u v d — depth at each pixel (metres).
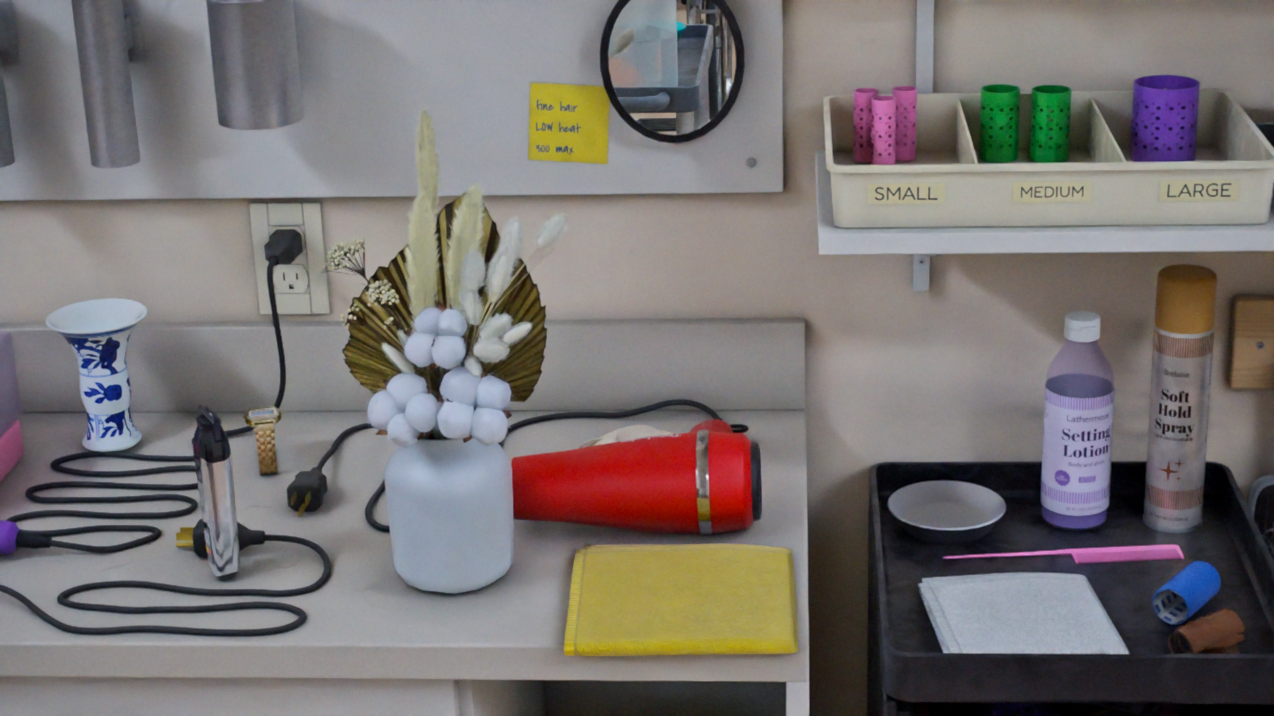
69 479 2.017
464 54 2.018
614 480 1.831
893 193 1.781
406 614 1.740
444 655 1.693
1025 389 2.114
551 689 2.261
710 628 1.672
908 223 1.791
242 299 2.137
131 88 2.001
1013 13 1.986
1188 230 1.766
